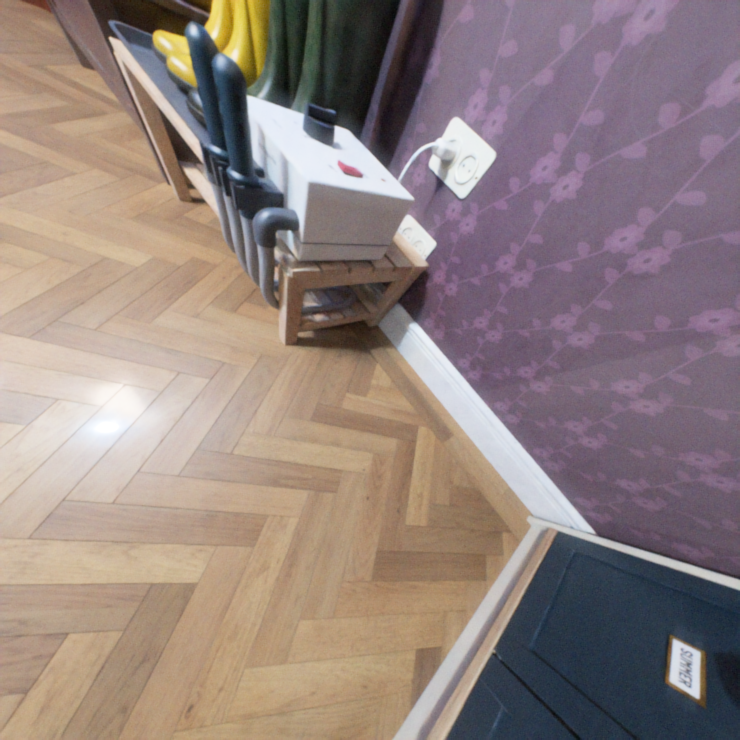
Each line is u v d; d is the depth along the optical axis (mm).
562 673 372
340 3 302
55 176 619
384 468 604
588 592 463
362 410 657
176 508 419
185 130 419
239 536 434
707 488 382
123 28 451
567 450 539
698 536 427
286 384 605
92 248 571
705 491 386
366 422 645
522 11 285
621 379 395
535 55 294
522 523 693
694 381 333
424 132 431
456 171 417
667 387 357
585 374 432
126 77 497
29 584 326
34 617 316
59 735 286
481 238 449
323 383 648
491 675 401
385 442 639
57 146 663
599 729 306
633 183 287
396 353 812
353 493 547
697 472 382
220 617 380
